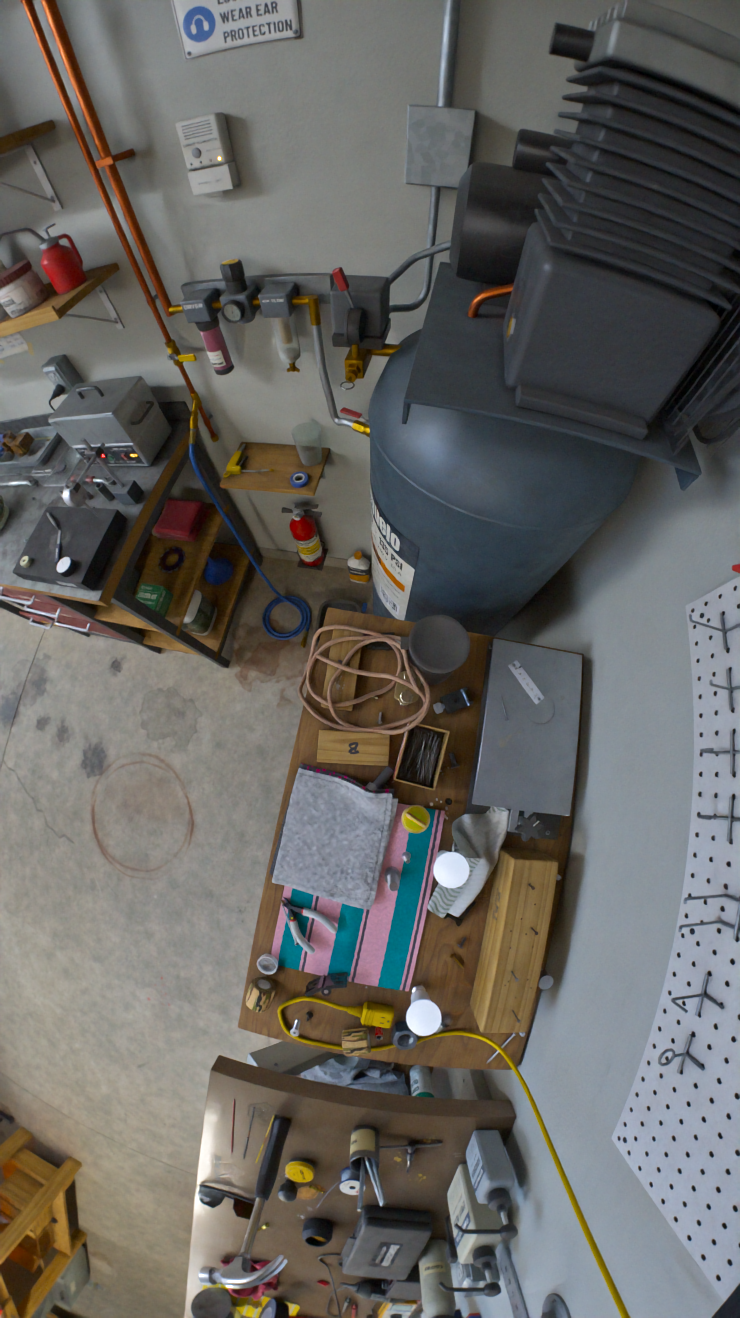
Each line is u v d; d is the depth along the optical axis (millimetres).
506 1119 406
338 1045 504
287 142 314
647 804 455
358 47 173
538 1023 501
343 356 740
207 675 1655
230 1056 1110
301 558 1588
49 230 401
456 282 448
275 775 1518
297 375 808
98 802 1466
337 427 965
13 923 1246
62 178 307
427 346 379
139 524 884
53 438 951
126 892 1342
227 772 1520
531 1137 345
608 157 128
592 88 102
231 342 723
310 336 697
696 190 123
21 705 1606
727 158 91
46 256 388
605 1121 253
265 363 779
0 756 1517
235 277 514
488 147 295
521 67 172
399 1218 303
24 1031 1046
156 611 1152
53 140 233
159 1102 992
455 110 233
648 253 177
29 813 1433
